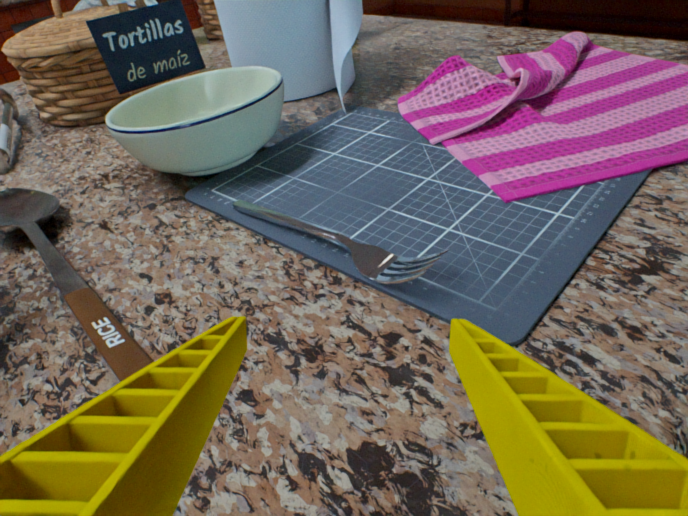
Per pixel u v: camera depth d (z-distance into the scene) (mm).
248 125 382
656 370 208
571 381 209
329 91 566
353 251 289
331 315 263
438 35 697
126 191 426
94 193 432
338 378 228
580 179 327
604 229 285
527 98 440
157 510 81
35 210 413
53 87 564
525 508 86
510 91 460
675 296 239
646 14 3426
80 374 254
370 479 187
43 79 562
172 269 319
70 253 354
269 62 531
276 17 502
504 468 97
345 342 246
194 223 364
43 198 417
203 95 488
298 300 277
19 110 692
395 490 182
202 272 312
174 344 262
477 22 4399
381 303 265
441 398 211
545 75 443
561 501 71
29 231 346
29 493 74
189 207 385
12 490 74
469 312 246
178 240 348
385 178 372
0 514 62
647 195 311
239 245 331
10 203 418
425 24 761
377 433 202
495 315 242
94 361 260
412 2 4958
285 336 255
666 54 507
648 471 72
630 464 73
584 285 254
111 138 542
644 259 264
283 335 256
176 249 338
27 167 506
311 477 191
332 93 558
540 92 443
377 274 277
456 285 264
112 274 325
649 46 535
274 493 188
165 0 829
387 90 540
